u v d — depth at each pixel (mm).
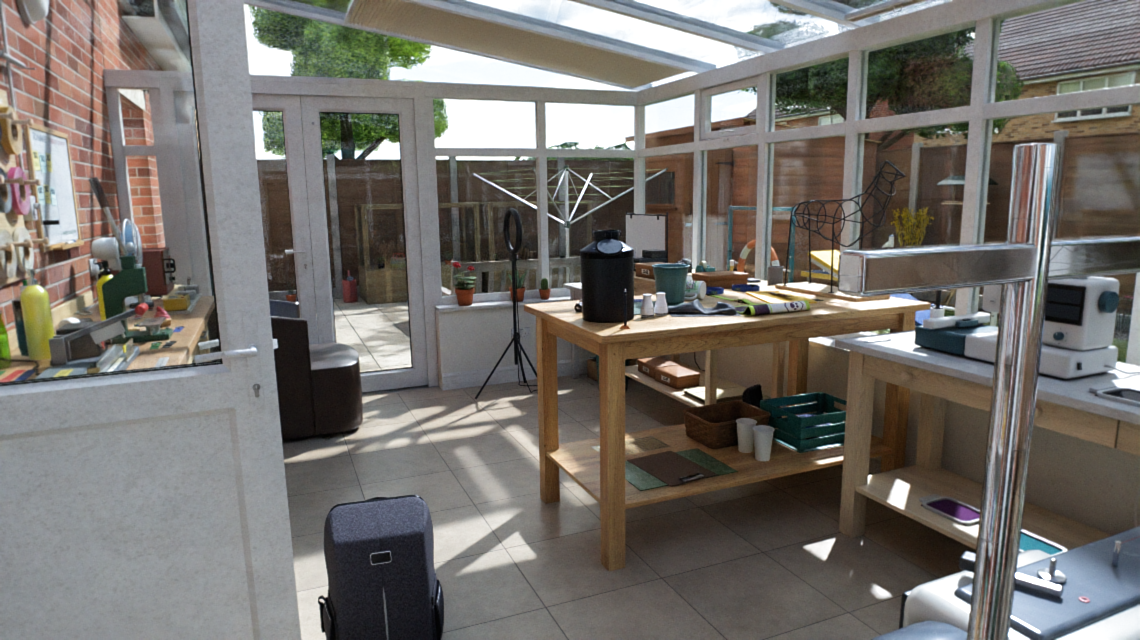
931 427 2925
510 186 10730
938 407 2916
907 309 2951
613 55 4630
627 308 2658
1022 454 215
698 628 2263
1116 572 612
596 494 2697
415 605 2076
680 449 3160
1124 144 6762
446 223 10440
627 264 2630
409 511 2127
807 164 9064
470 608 2394
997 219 8054
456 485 3428
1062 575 603
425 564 2083
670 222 10534
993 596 224
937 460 2965
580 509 3145
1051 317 2178
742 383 4364
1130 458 2360
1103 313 2120
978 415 2884
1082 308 2090
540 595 2468
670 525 2978
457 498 3279
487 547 2814
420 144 4922
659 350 2581
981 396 2254
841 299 3135
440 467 3660
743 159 8809
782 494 3265
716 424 3119
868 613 2323
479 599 2448
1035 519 2483
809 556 2701
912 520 2978
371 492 3358
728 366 4486
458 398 4917
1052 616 551
